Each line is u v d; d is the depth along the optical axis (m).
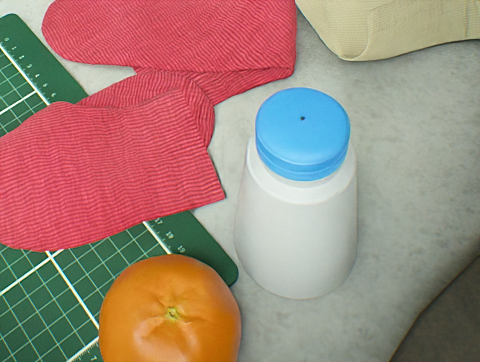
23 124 0.438
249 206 0.348
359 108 0.444
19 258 0.405
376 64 0.462
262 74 0.463
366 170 0.418
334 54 0.470
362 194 0.409
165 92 0.457
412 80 0.452
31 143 0.427
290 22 0.466
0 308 0.390
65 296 0.389
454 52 0.461
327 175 0.314
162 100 0.452
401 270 0.382
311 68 0.466
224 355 0.327
